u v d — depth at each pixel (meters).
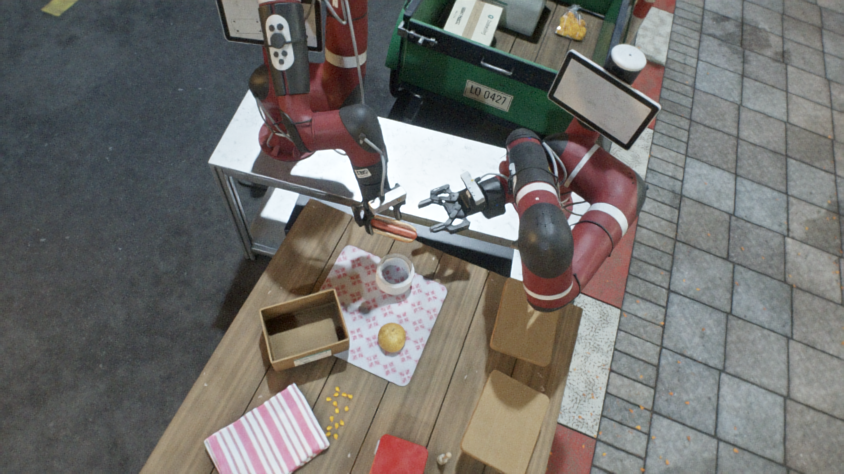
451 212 1.317
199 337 2.002
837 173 2.888
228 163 1.586
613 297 2.305
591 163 1.261
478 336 1.322
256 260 2.196
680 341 2.236
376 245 1.423
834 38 3.582
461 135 2.690
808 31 3.584
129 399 1.857
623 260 2.412
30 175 2.275
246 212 2.309
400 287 1.312
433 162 1.681
